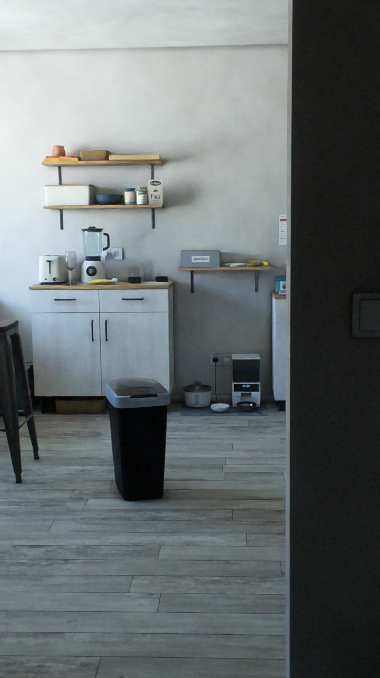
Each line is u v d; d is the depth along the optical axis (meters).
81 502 3.501
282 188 5.301
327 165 1.362
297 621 1.477
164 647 2.287
